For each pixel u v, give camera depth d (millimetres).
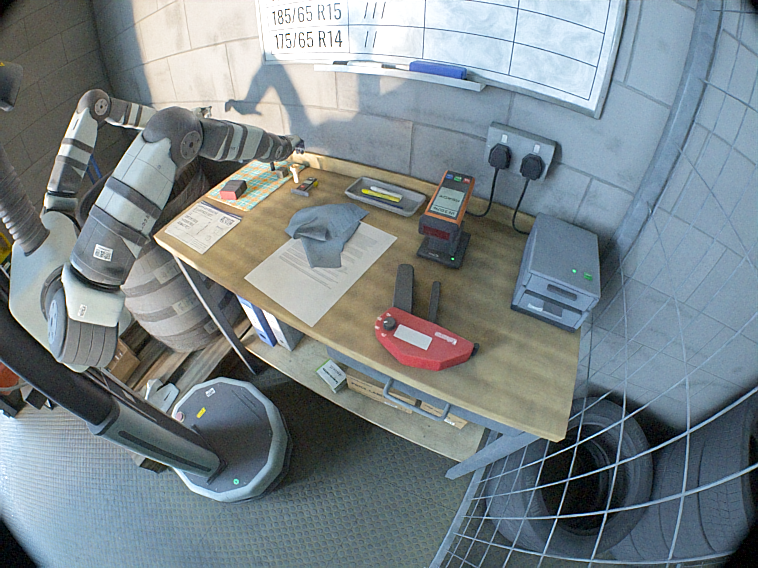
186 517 890
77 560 496
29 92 735
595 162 553
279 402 1333
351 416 1302
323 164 935
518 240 730
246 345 1265
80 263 258
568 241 557
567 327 536
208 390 1109
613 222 612
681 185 453
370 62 604
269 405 1094
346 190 829
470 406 467
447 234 524
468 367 507
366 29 583
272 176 926
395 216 786
